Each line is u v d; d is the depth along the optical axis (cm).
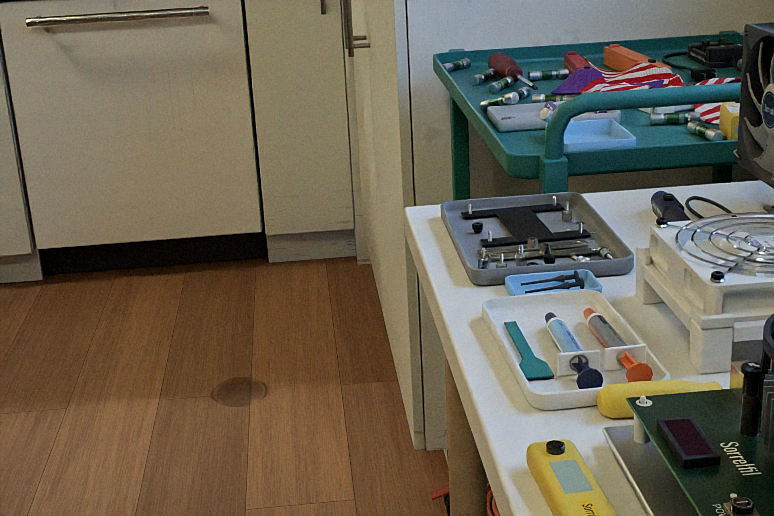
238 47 288.0
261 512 196.5
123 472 211.6
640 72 145.8
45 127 290.4
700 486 51.6
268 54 288.2
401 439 217.9
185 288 299.0
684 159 111.3
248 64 295.5
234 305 286.2
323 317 276.0
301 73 290.6
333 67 290.8
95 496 204.2
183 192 299.3
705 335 68.2
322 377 245.0
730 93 106.1
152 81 288.9
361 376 244.4
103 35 284.1
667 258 76.6
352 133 296.9
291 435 221.6
